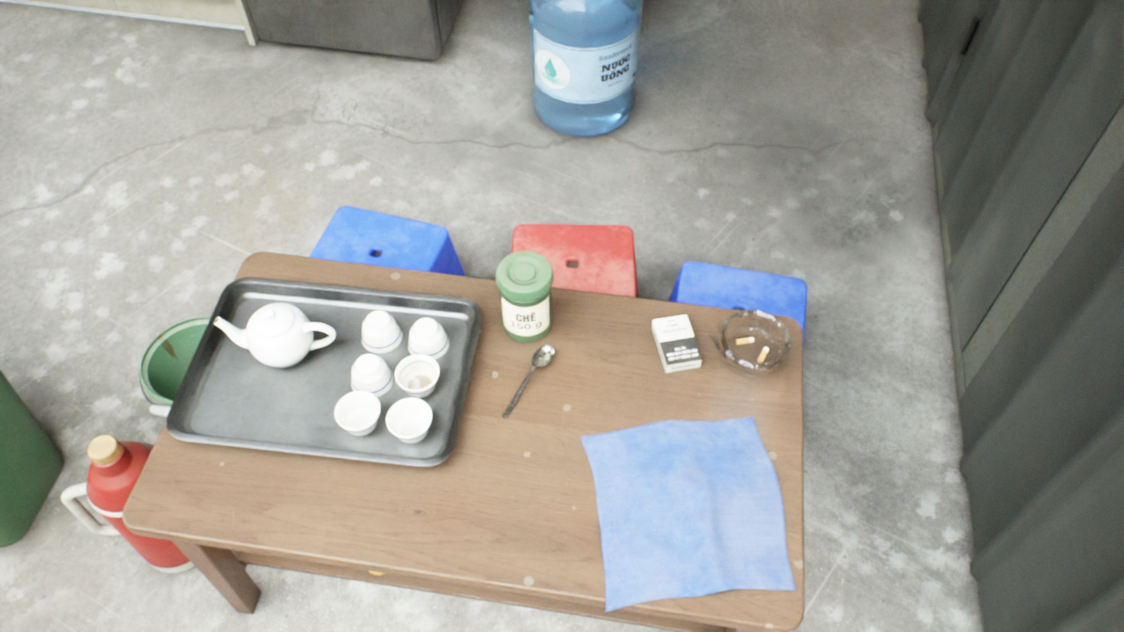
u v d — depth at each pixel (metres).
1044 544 1.344
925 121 2.313
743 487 1.248
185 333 1.722
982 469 1.620
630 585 1.167
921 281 2.002
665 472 1.260
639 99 2.368
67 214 2.128
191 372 1.331
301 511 1.230
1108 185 1.304
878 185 2.178
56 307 1.965
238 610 1.558
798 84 2.402
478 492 1.246
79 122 2.318
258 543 1.203
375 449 1.281
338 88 2.397
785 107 2.347
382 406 1.323
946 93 2.176
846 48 2.491
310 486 1.252
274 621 1.560
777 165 2.220
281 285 1.430
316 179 2.196
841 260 2.039
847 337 1.912
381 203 2.148
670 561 1.185
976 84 1.961
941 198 2.104
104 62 2.461
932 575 1.605
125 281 2.008
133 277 2.015
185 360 1.758
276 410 1.320
